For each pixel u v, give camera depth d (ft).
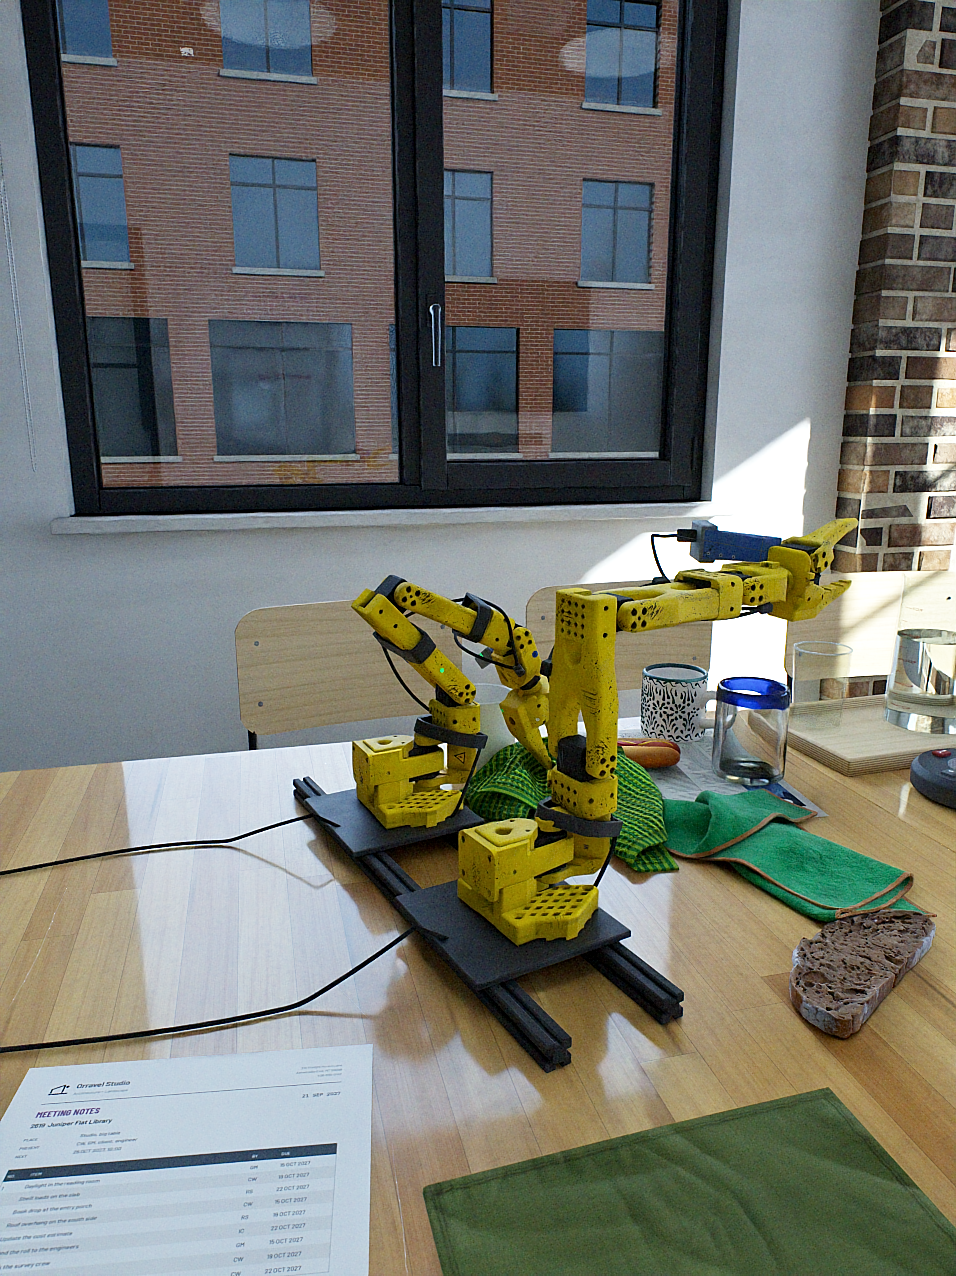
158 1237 1.476
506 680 3.125
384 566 6.850
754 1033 1.992
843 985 2.089
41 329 5.917
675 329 7.151
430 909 2.336
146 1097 1.783
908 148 6.795
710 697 3.741
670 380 7.286
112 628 6.454
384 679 5.503
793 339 7.272
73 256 6.028
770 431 7.405
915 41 6.644
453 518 6.666
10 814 3.110
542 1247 1.472
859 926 2.340
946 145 6.868
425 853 2.826
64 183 5.919
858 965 2.164
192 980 2.182
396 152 6.405
